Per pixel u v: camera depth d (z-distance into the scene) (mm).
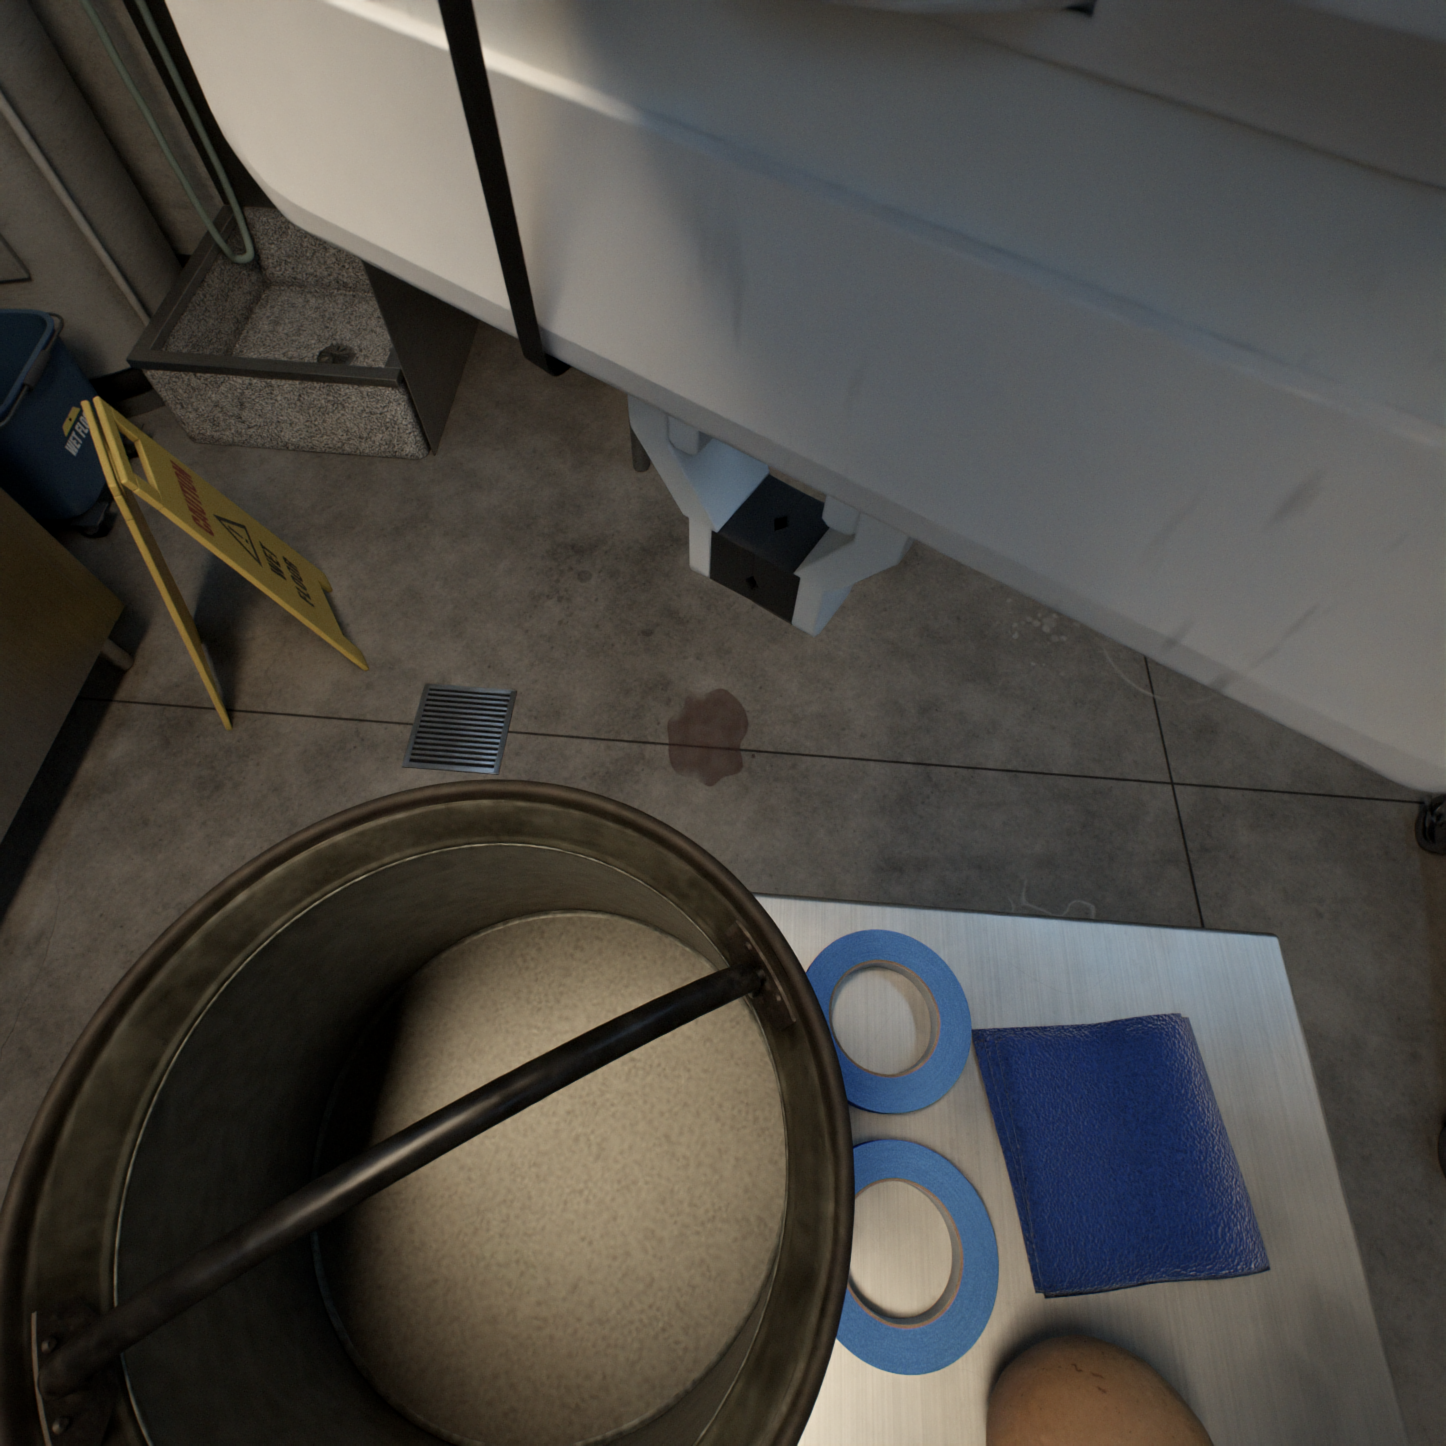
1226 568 82
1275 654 86
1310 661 84
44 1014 1403
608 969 588
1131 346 71
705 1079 555
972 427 87
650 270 96
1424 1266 1287
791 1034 322
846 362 90
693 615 1847
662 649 1801
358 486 2002
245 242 2123
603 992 580
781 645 1815
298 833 344
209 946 332
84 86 1901
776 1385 268
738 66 75
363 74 99
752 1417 267
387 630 1803
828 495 109
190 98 1858
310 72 104
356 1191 231
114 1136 306
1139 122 61
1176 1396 428
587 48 83
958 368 83
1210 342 69
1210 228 64
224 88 116
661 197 88
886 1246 525
